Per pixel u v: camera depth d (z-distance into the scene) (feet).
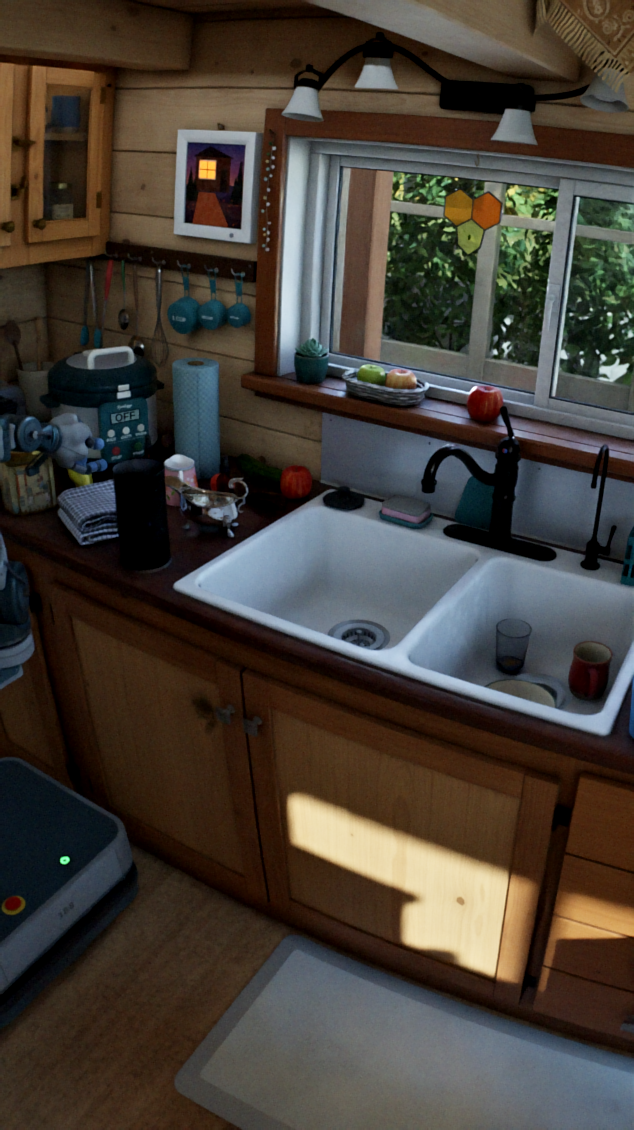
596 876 4.026
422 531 5.619
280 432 6.318
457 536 5.572
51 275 6.753
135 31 5.067
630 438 5.701
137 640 4.696
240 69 5.592
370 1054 4.292
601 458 4.955
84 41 4.658
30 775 5.176
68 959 4.333
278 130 5.557
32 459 4.938
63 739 5.503
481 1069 4.301
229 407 6.415
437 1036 4.514
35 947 4.013
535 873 4.156
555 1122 3.970
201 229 5.955
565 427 5.809
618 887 4.004
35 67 5.078
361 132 5.363
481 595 5.235
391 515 5.678
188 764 4.934
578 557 5.532
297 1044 4.261
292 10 5.342
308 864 4.826
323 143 5.841
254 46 5.507
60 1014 4.072
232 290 6.107
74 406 5.449
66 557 4.586
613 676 5.255
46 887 4.261
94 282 6.443
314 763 4.486
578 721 3.810
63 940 4.309
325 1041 4.326
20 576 3.886
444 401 6.063
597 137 4.890
